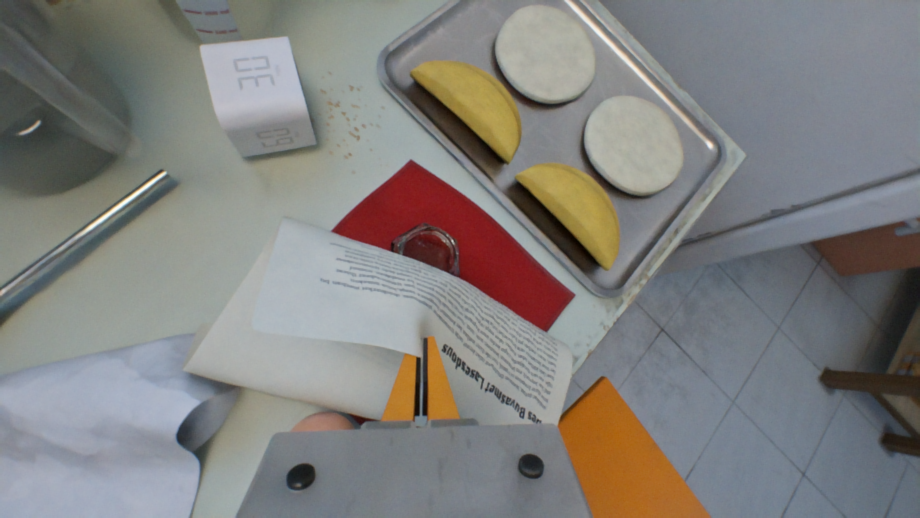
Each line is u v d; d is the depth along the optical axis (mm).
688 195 392
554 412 277
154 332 273
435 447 104
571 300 344
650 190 373
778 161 528
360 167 329
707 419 1297
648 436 493
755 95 492
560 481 96
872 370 1494
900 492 1412
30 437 228
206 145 305
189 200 294
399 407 141
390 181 328
